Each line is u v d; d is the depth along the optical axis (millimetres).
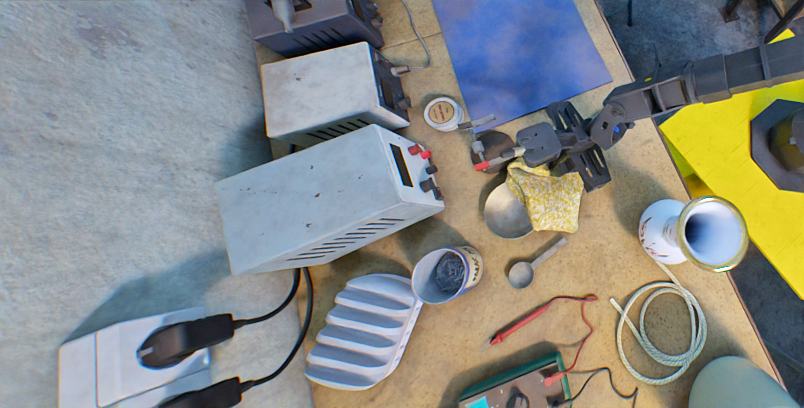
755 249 1372
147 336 286
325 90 463
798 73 295
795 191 613
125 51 383
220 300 378
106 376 259
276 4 449
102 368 260
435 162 542
